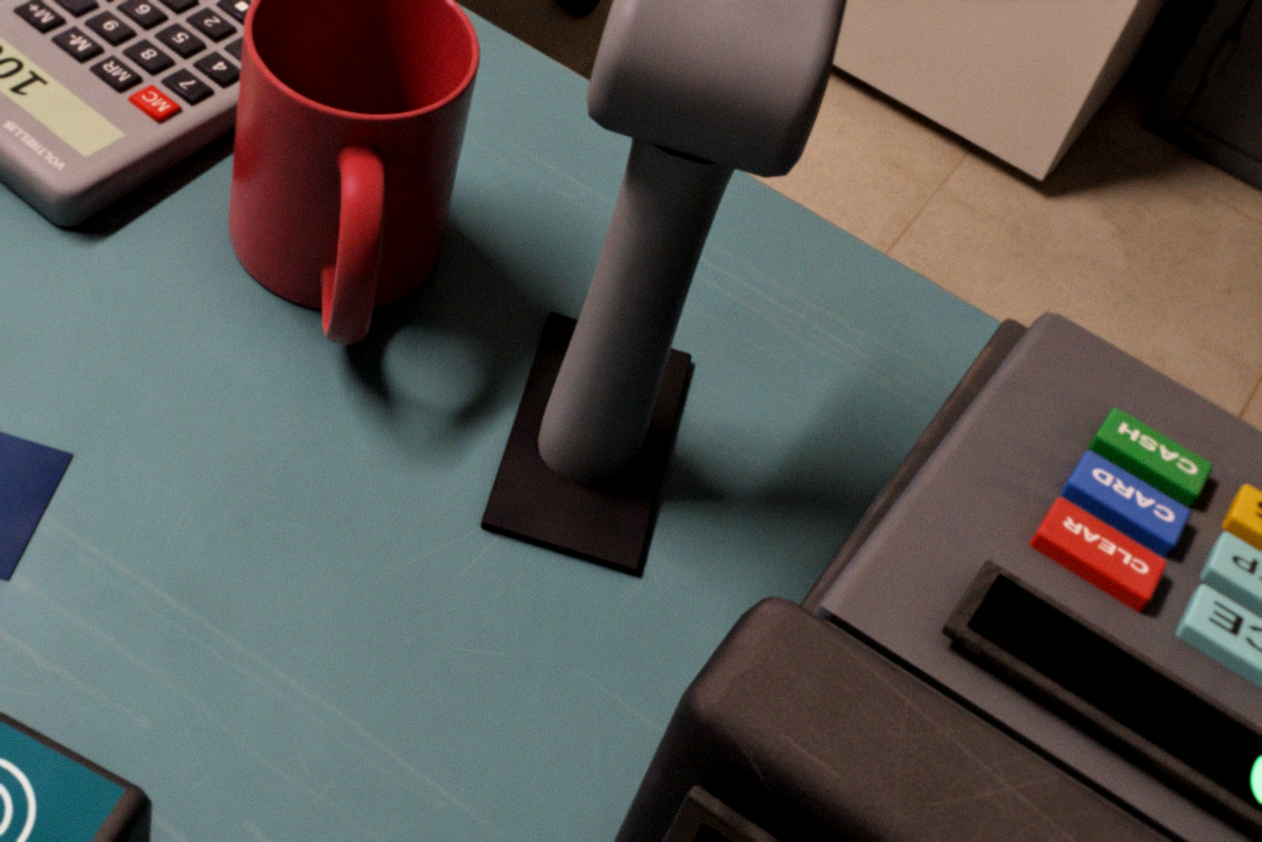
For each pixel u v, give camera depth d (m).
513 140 0.781
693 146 0.563
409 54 0.705
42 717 0.585
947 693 0.419
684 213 0.587
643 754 0.614
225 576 0.628
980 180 2.201
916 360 0.743
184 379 0.675
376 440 0.673
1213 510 0.516
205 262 0.711
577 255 0.747
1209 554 0.498
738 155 0.561
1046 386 0.539
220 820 0.575
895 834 0.267
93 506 0.636
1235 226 2.229
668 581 0.658
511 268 0.736
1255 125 2.226
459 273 0.730
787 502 0.688
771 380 0.724
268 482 0.654
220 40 0.766
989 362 0.601
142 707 0.593
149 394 0.669
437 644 0.626
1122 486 0.499
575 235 0.753
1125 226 2.195
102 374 0.670
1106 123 2.305
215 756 0.587
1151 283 2.143
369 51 0.710
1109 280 2.134
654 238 0.596
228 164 0.744
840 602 0.429
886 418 0.722
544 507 0.663
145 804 0.531
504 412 0.691
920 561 0.451
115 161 0.709
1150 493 0.502
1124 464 0.516
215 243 0.718
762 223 0.776
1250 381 2.073
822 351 0.738
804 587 0.666
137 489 0.643
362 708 0.607
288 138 0.647
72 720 0.586
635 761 0.612
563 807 0.597
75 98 0.726
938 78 2.163
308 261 0.686
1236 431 0.556
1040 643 0.430
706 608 0.653
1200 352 2.088
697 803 0.273
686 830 0.279
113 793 0.525
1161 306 2.122
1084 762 0.413
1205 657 0.460
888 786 0.270
